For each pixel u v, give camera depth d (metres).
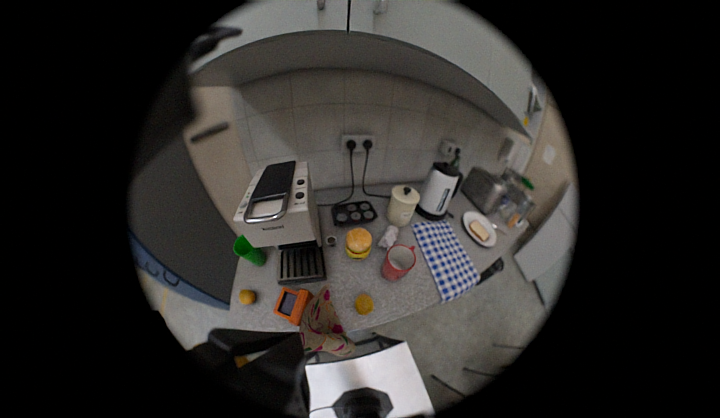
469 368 0.333
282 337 0.065
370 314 0.293
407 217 0.492
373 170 0.689
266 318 0.253
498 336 0.449
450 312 0.849
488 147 0.709
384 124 0.540
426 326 0.797
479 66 0.142
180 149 0.295
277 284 0.337
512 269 0.987
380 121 0.529
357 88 0.422
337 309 0.302
